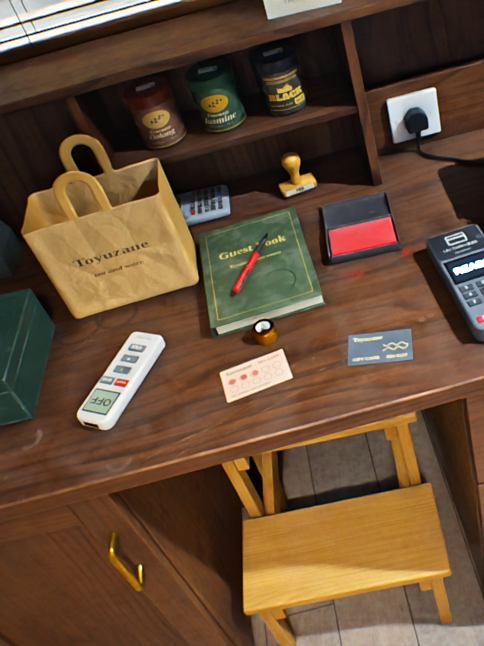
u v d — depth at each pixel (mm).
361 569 1314
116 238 1060
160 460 904
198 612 1171
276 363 986
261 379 970
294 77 1132
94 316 1135
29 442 969
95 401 974
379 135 1279
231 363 1003
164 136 1149
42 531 960
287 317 1048
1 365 964
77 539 998
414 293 1033
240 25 1068
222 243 1172
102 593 1099
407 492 1410
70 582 1065
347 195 1238
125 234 1059
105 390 985
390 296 1038
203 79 1107
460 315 984
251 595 1318
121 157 1172
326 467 1779
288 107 1154
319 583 1310
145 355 1021
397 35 1221
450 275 1002
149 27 1137
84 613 1129
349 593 1293
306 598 1294
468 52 1264
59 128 1221
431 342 959
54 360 1079
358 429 1272
